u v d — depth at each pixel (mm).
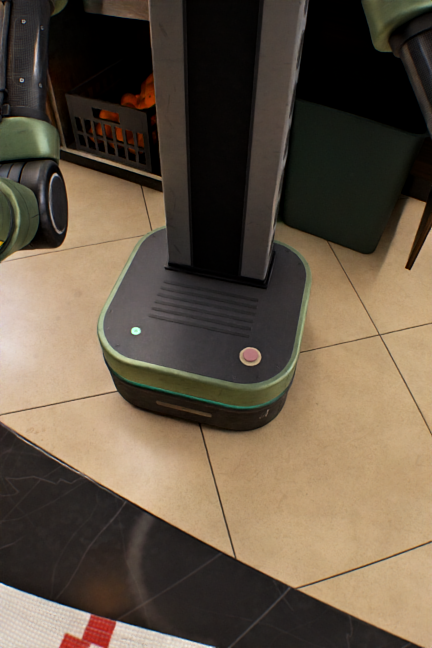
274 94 722
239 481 1092
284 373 978
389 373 1284
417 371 1291
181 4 630
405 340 1354
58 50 1434
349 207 1434
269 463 1121
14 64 445
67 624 143
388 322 1392
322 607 154
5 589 150
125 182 1761
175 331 1032
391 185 1296
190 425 1175
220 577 160
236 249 1042
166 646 143
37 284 1438
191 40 675
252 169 856
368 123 1178
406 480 1100
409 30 405
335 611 154
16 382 1227
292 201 1528
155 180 1693
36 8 452
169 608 153
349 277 1496
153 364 980
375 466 1121
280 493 1077
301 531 1025
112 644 141
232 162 853
